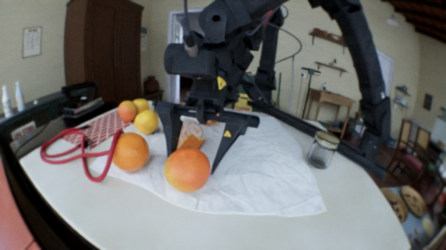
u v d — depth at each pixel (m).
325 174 0.231
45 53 0.840
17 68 0.556
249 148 0.318
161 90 2.985
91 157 0.249
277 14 0.426
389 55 1.405
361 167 0.235
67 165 0.212
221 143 0.206
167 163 0.189
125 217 0.150
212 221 0.160
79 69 1.081
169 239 0.133
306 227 0.139
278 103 2.517
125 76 1.681
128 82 1.762
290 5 1.860
